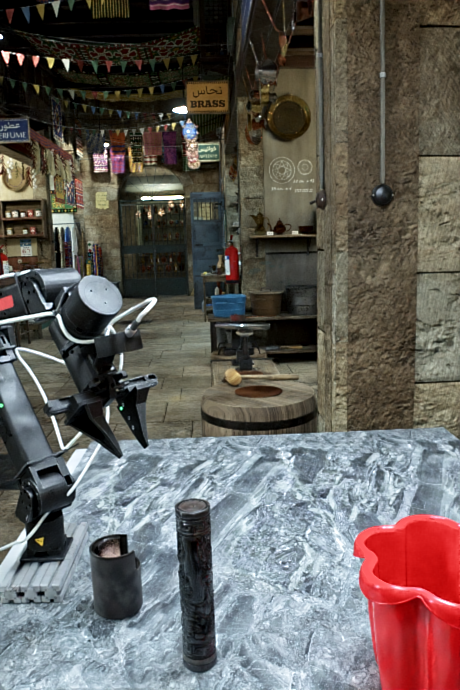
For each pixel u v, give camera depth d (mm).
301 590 870
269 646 748
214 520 1103
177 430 3949
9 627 796
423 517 736
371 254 1723
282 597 854
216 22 7342
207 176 13623
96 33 9160
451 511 1105
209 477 1309
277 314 5917
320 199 1811
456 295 1761
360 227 1708
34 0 7904
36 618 816
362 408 1805
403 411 1814
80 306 723
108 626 796
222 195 11500
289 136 5955
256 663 717
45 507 879
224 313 5844
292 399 2309
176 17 8608
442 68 1642
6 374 953
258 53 4513
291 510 1135
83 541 1011
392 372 1790
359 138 1663
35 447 914
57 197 11042
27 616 821
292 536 1034
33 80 8543
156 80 10163
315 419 2376
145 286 14095
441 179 1697
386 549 712
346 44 1619
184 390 5024
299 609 824
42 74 9045
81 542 1007
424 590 578
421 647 605
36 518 903
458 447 1443
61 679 695
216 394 2420
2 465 3391
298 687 674
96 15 4994
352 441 1514
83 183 13513
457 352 1791
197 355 6579
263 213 6097
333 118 1667
